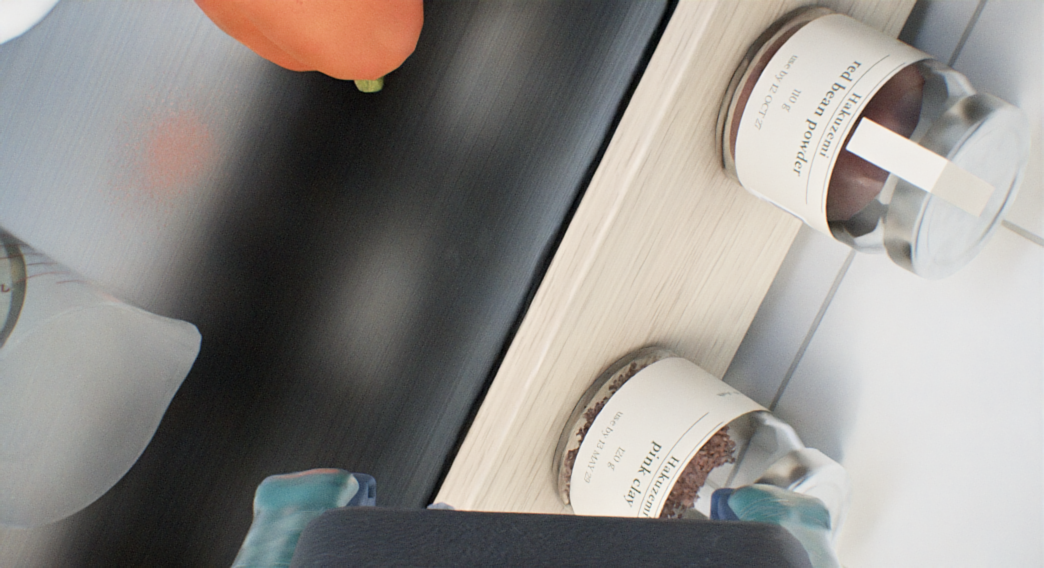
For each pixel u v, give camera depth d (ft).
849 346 2.742
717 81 2.411
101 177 2.245
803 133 2.358
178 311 2.435
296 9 2.018
